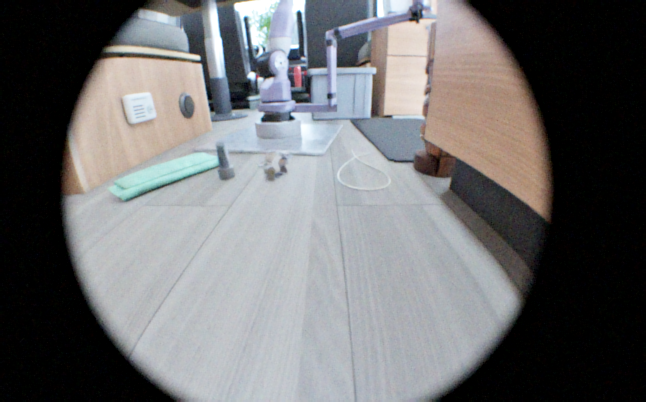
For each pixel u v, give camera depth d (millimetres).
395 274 184
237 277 189
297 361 125
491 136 169
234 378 115
